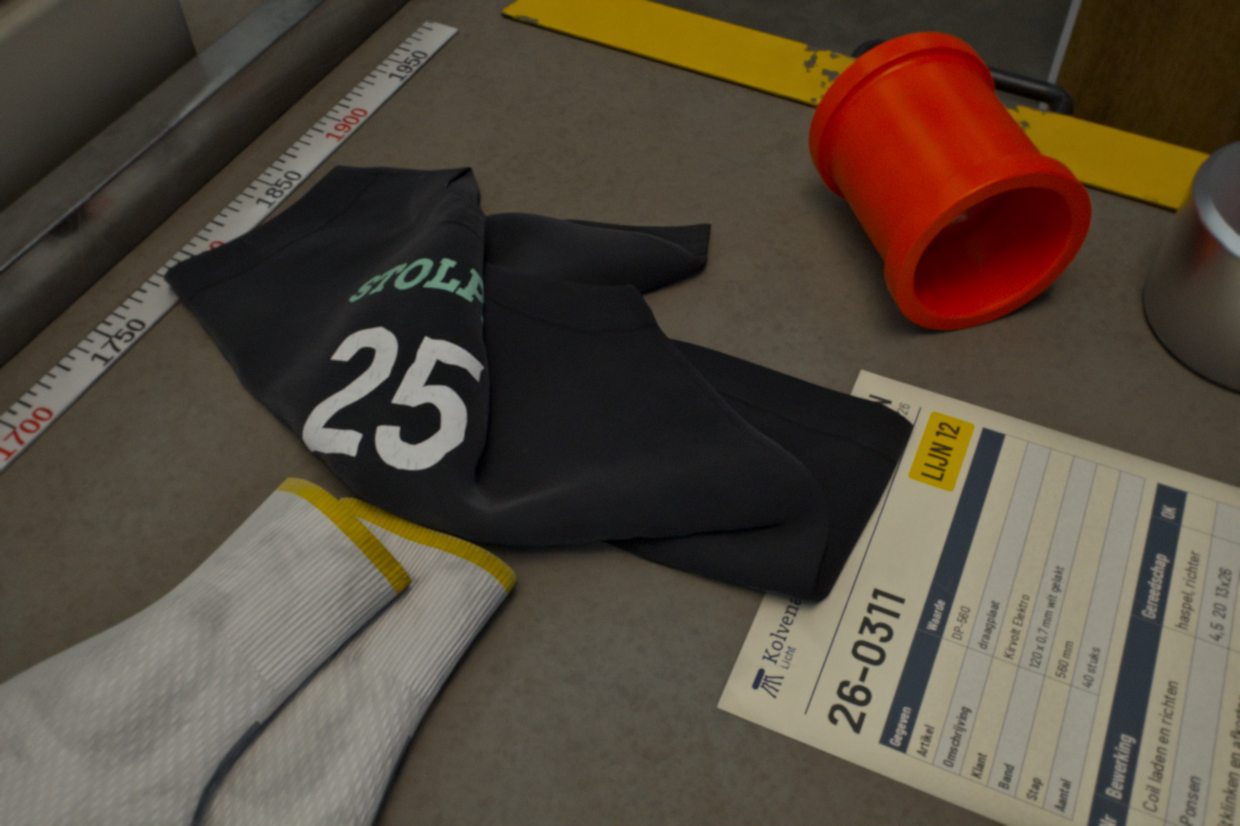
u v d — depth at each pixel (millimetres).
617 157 522
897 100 435
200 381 443
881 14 2255
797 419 424
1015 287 450
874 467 408
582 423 413
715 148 525
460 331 405
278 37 523
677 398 421
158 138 480
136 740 320
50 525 403
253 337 441
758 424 421
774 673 364
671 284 472
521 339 427
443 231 442
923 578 385
